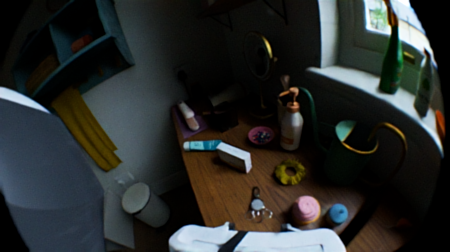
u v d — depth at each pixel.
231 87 0.676
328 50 0.322
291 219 0.251
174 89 0.854
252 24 0.525
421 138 0.094
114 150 0.815
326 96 0.369
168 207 1.051
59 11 0.205
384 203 0.165
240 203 0.316
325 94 0.369
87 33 0.374
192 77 0.860
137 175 1.052
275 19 0.403
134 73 0.711
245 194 0.332
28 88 0.267
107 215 0.766
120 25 0.541
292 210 0.242
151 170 1.082
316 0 0.234
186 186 1.254
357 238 0.151
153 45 0.679
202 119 0.652
